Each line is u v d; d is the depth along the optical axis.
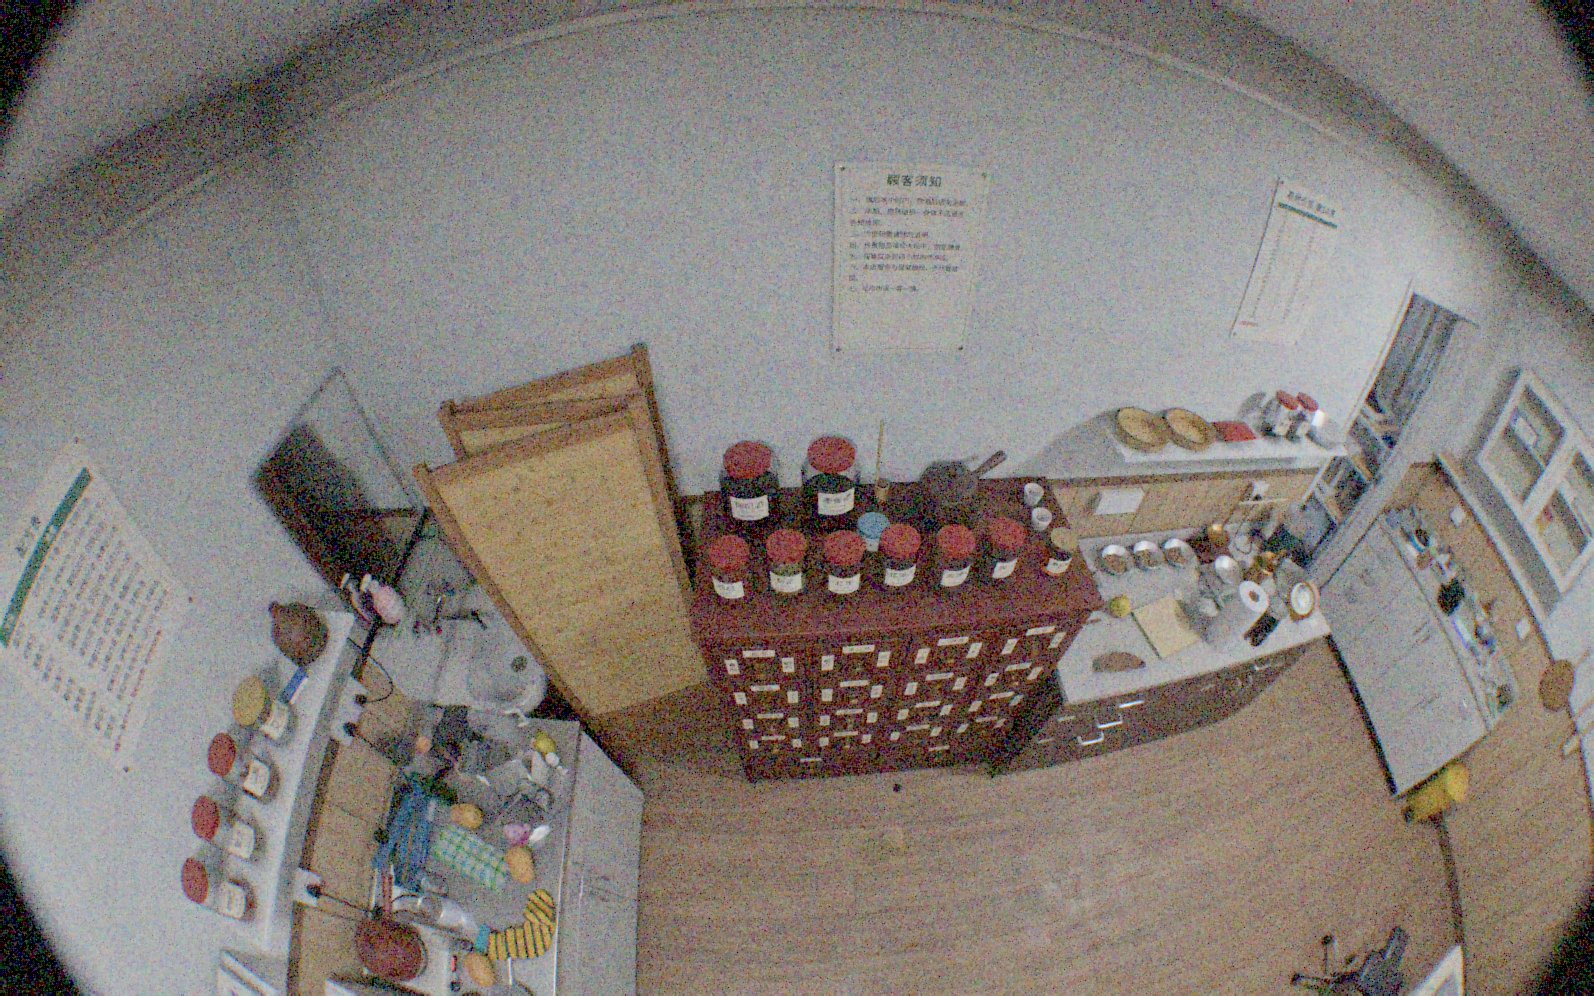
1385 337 1.202
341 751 0.975
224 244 0.632
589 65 0.783
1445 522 1.631
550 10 0.688
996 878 1.730
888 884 1.749
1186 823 1.761
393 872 0.991
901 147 0.947
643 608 1.448
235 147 0.571
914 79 0.848
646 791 2.022
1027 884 1.695
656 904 1.675
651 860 1.807
